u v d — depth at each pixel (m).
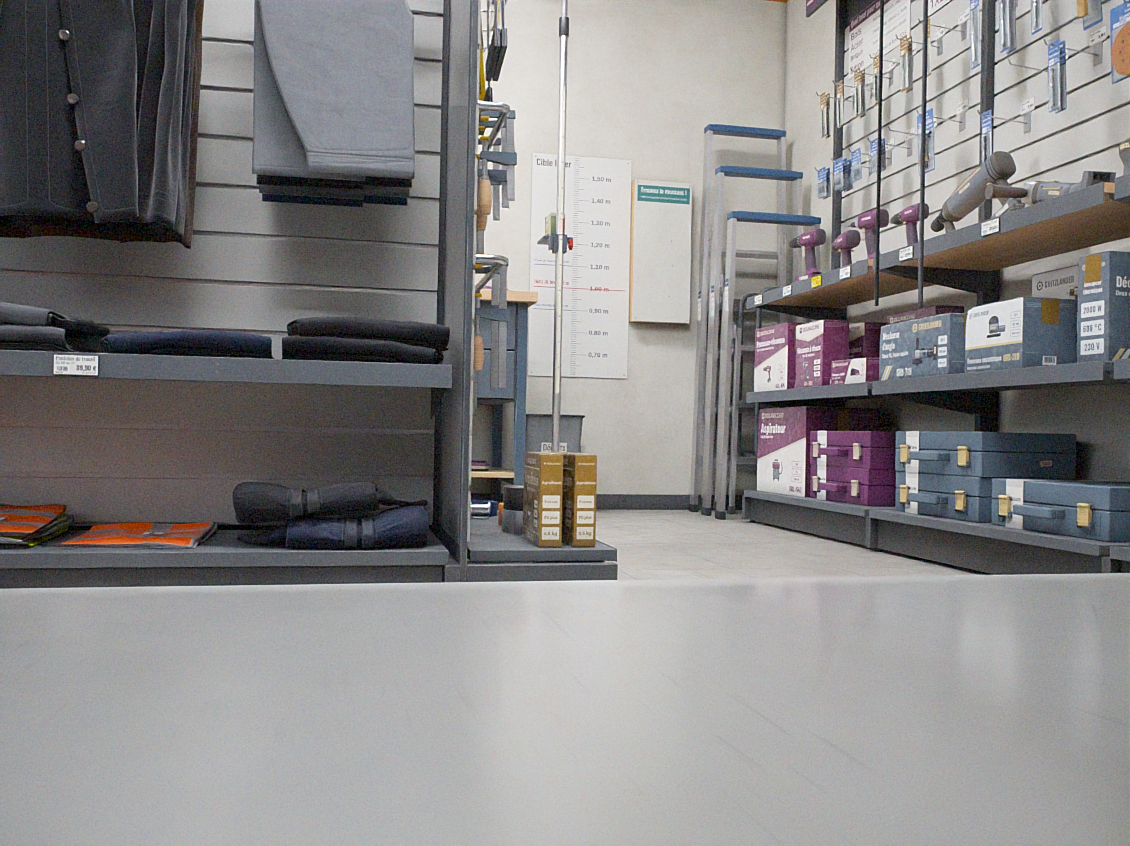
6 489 2.015
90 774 0.334
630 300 4.654
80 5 1.714
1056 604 0.726
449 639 0.562
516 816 0.305
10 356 1.664
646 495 4.685
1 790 0.318
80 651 0.514
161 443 2.077
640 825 0.300
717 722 0.409
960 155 3.369
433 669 0.490
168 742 0.369
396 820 0.300
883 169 3.632
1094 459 2.788
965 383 2.640
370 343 1.808
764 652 0.544
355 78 1.811
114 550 1.723
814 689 0.466
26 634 0.552
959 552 2.696
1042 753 0.377
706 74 4.755
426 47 2.193
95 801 0.310
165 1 1.739
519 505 2.144
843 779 0.344
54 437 2.034
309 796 0.318
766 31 4.820
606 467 4.648
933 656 0.543
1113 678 0.500
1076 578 0.869
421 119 2.191
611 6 4.658
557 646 0.549
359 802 0.314
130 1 1.725
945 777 0.348
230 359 1.737
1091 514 2.265
